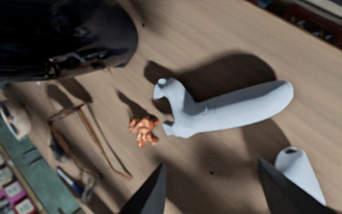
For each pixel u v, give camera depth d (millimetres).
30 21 114
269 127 142
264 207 170
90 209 491
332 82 111
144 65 197
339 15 230
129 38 171
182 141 203
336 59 107
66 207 1310
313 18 259
